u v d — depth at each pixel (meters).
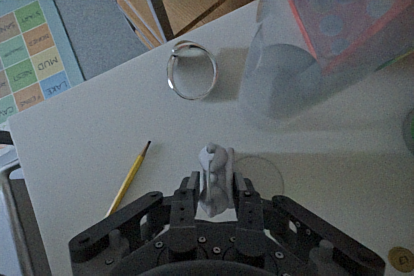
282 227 0.125
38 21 1.135
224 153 0.174
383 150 0.223
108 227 0.103
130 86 0.260
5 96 1.091
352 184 0.221
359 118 0.229
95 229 0.101
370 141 0.225
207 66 0.254
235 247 0.078
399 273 0.206
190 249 0.077
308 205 0.222
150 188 0.240
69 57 1.089
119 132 0.253
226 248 0.089
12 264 0.648
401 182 0.217
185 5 0.542
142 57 0.263
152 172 0.242
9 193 0.264
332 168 0.225
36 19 1.138
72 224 0.243
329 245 0.089
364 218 0.215
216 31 0.259
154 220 0.132
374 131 0.226
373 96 0.231
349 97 0.233
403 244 0.209
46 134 0.261
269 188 0.228
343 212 0.218
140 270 0.079
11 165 0.266
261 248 0.077
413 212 0.212
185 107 0.249
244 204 0.113
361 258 0.082
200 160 0.176
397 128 0.224
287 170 0.229
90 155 0.252
